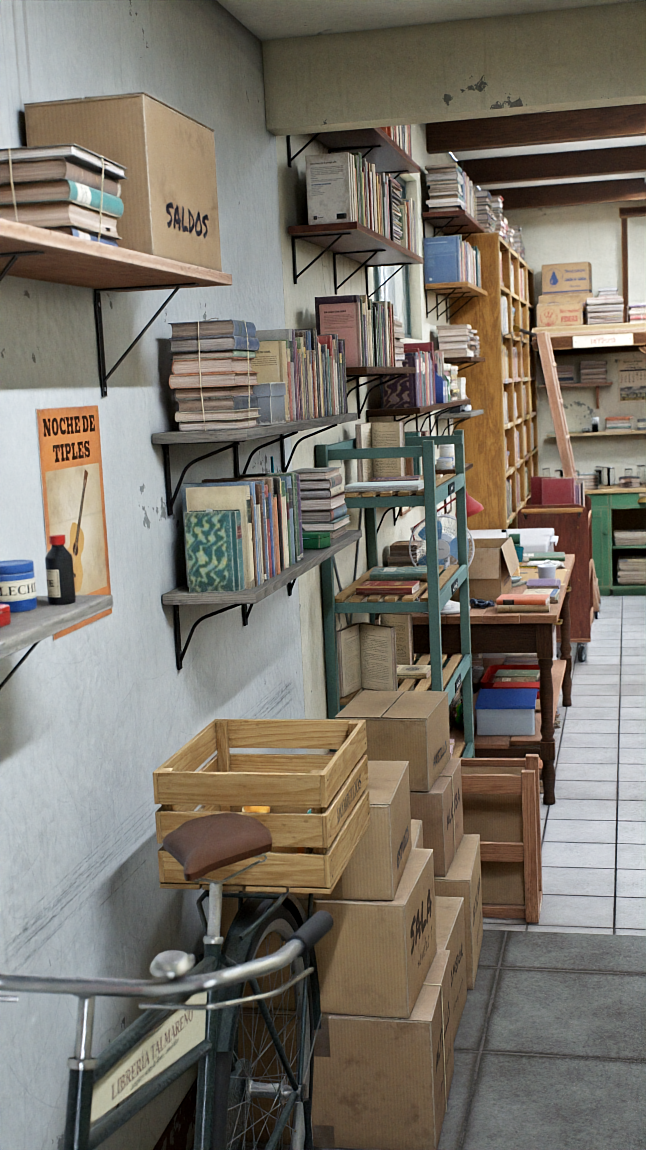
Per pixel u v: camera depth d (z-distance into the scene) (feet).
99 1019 9.338
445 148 25.340
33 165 7.164
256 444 13.501
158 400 10.710
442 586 17.055
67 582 7.602
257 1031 11.016
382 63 13.737
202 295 11.868
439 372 21.765
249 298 13.343
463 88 13.610
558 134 24.894
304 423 12.183
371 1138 10.957
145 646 10.330
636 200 34.330
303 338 12.613
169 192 8.519
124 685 9.891
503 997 13.541
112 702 9.659
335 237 15.345
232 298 12.768
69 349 9.023
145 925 10.236
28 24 8.500
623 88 13.302
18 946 8.137
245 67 13.348
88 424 9.295
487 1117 11.376
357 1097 10.931
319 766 10.058
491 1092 11.766
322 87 13.892
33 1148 8.301
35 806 8.395
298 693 15.021
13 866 8.087
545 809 19.301
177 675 11.044
